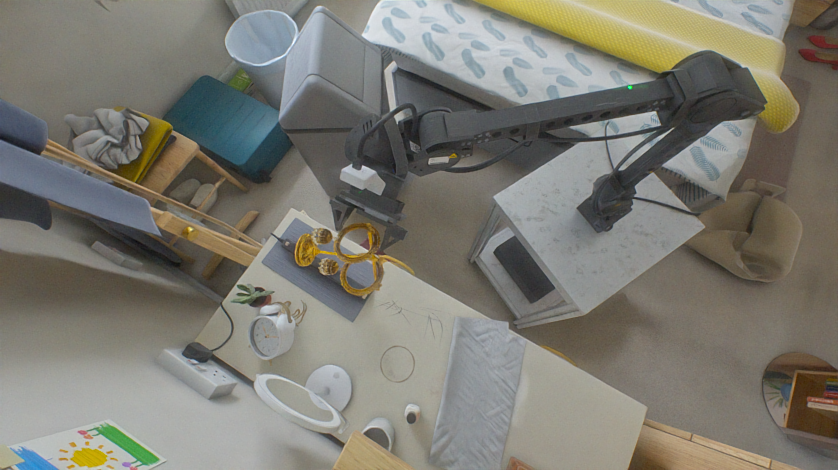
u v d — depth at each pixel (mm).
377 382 899
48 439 411
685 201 1358
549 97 1327
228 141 1767
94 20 1431
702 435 1510
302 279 985
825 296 1688
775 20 1405
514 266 1506
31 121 796
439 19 1429
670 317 1669
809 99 2048
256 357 924
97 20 1439
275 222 1858
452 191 1898
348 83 1203
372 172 475
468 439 853
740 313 1669
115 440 468
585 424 861
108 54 1527
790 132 1970
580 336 1648
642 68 1347
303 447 755
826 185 1872
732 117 536
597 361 1612
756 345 1623
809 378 1566
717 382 1576
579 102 513
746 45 1348
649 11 1407
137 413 550
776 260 1565
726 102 492
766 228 1641
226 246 1085
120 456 448
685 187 1390
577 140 536
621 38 1294
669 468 868
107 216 672
